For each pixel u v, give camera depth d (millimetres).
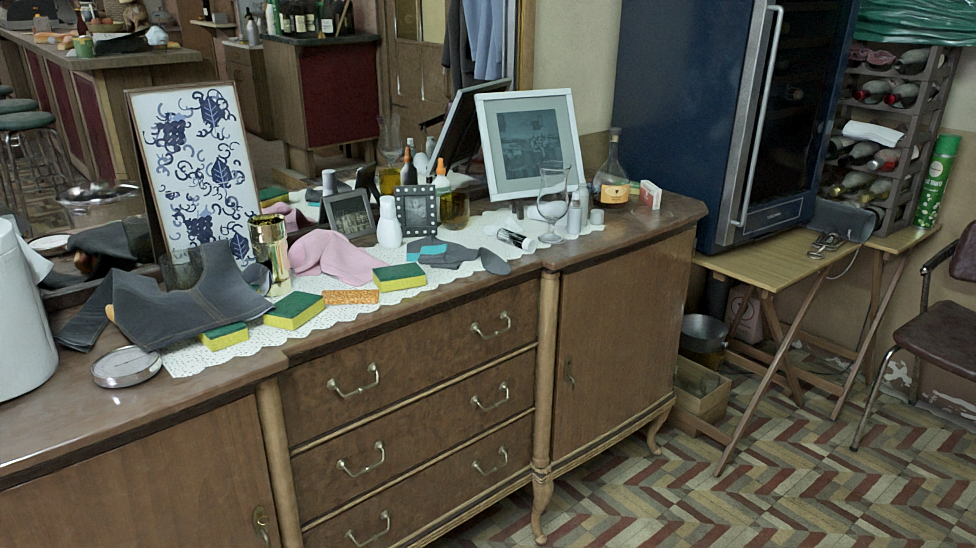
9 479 931
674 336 2045
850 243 2189
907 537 1971
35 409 1009
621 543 1946
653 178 2157
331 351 1269
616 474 2212
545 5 1939
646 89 2095
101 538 1048
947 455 2307
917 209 2307
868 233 2215
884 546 1940
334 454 1361
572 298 1644
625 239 1661
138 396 1041
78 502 1005
